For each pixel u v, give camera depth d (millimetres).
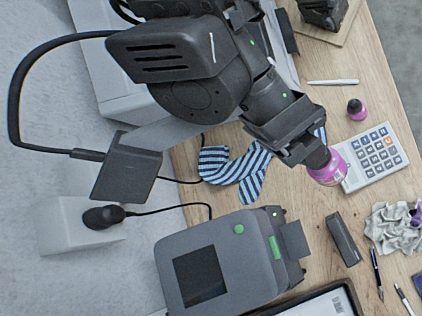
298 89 731
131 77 203
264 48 590
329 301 695
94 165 528
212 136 756
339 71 786
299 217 735
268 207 664
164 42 191
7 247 428
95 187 235
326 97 776
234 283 558
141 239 605
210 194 737
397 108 776
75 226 471
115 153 234
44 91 537
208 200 735
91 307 492
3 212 436
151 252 616
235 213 577
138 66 199
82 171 520
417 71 1579
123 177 242
